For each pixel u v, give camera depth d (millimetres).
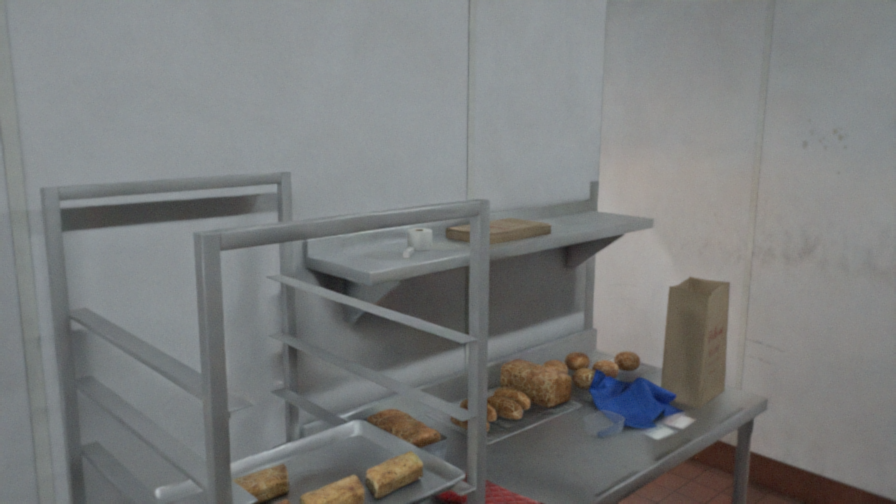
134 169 1595
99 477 1638
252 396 1872
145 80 1585
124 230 1598
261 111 1779
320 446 1541
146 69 1583
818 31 3195
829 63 3180
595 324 4208
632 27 3810
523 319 2568
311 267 1904
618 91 3914
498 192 2390
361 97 1971
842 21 3126
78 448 1522
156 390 1698
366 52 1962
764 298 3505
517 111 2398
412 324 1413
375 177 2041
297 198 1880
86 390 1463
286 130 1832
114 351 1620
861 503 3316
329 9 1867
